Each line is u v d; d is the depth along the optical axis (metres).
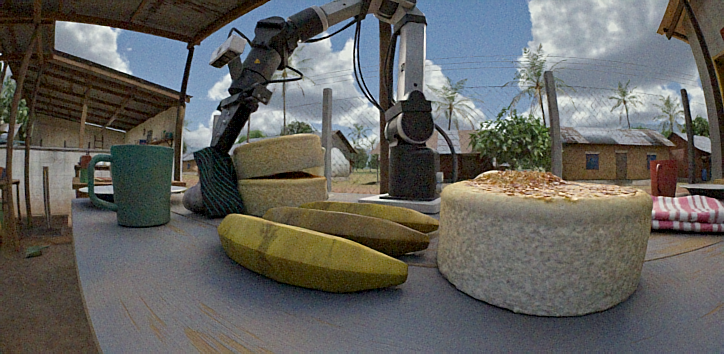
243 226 0.137
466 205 0.111
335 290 0.113
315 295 0.112
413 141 0.389
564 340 0.053
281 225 0.130
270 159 0.331
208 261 0.141
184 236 0.189
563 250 0.071
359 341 0.076
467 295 0.106
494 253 0.093
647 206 0.057
